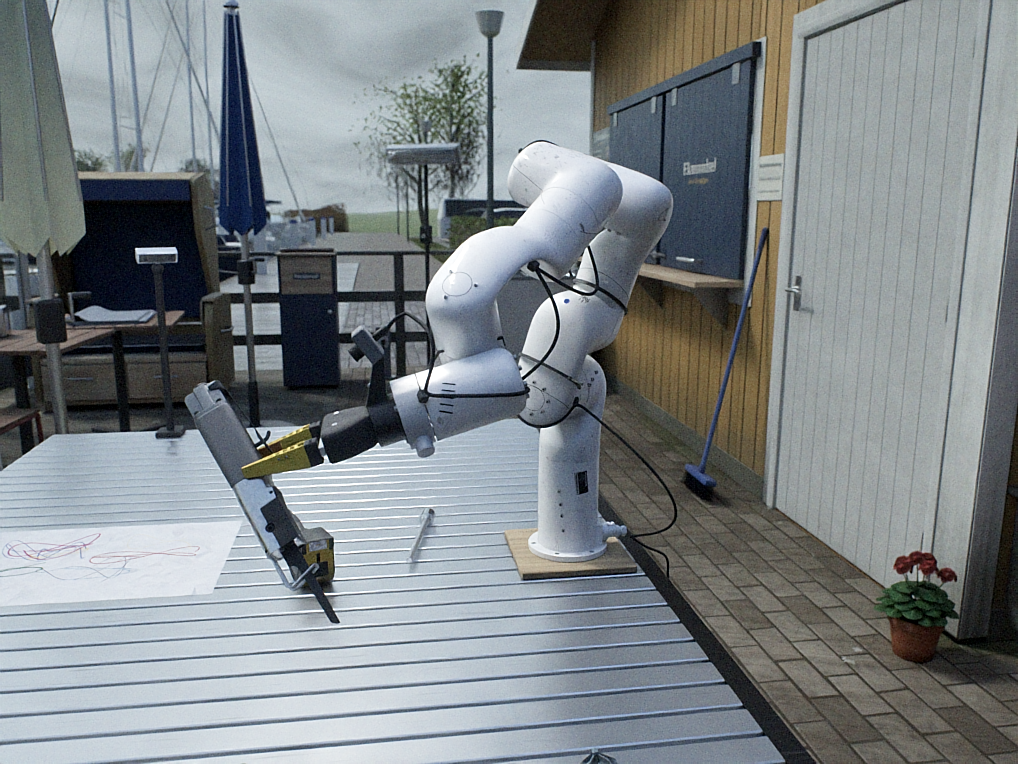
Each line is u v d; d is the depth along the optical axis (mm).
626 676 994
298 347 6385
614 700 945
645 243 1162
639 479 4319
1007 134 2380
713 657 1043
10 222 2504
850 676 2480
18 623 1115
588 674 998
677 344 5079
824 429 3434
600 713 920
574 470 1277
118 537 1413
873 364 3081
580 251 999
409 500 1602
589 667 1014
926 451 2793
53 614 1141
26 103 2479
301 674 996
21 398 4130
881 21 2963
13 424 3629
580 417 1282
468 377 858
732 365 4304
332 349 6428
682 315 4981
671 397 5209
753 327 4050
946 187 2655
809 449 3559
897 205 2909
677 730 890
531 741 871
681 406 5042
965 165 2545
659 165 5190
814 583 3107
